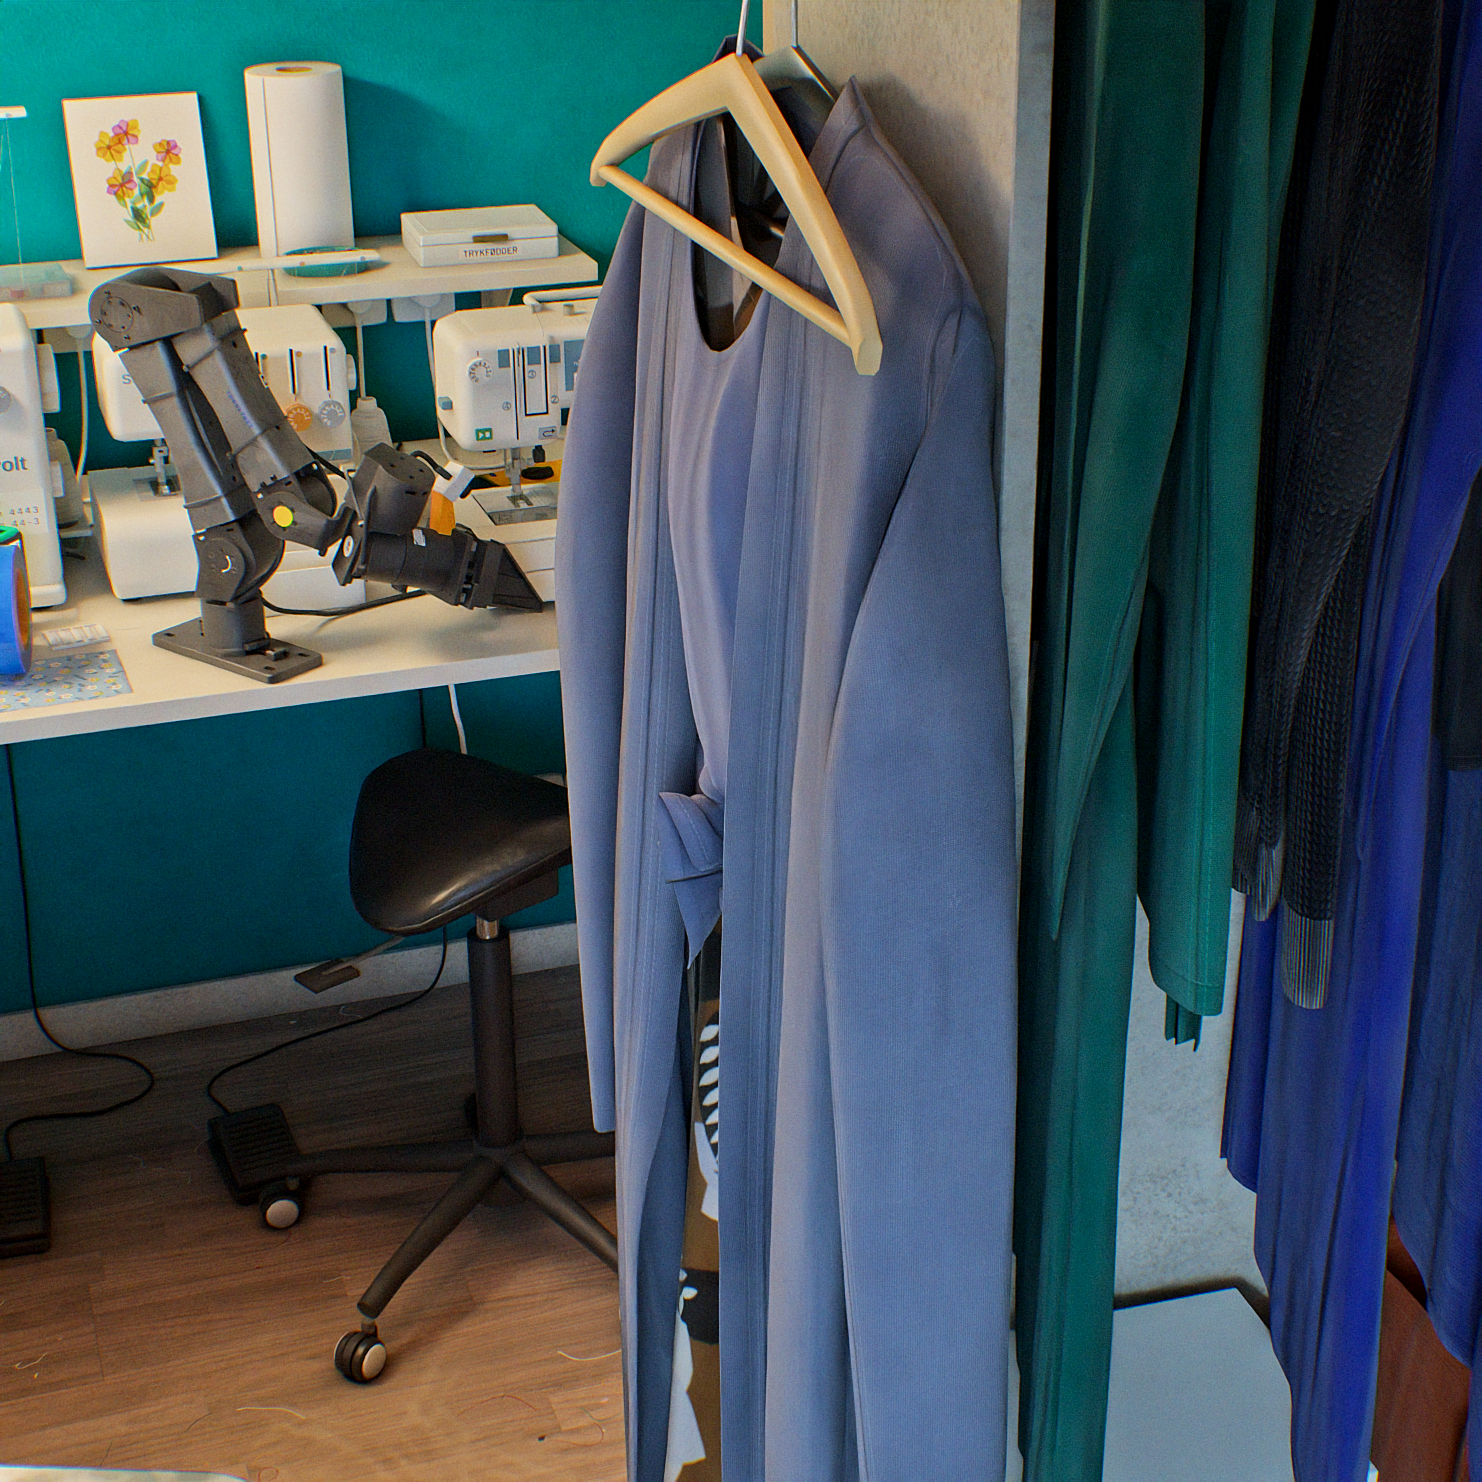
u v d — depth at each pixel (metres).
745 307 1.262
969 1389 1.243
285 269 2.989
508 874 2.655
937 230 1.073
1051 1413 1.231
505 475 2.769
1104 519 1.012
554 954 3.668
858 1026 1.140
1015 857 1.143
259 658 2.553
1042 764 1.329
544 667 2.603
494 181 3.213
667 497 1.387
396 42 3.107
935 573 1.065
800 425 1.182
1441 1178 1.443
